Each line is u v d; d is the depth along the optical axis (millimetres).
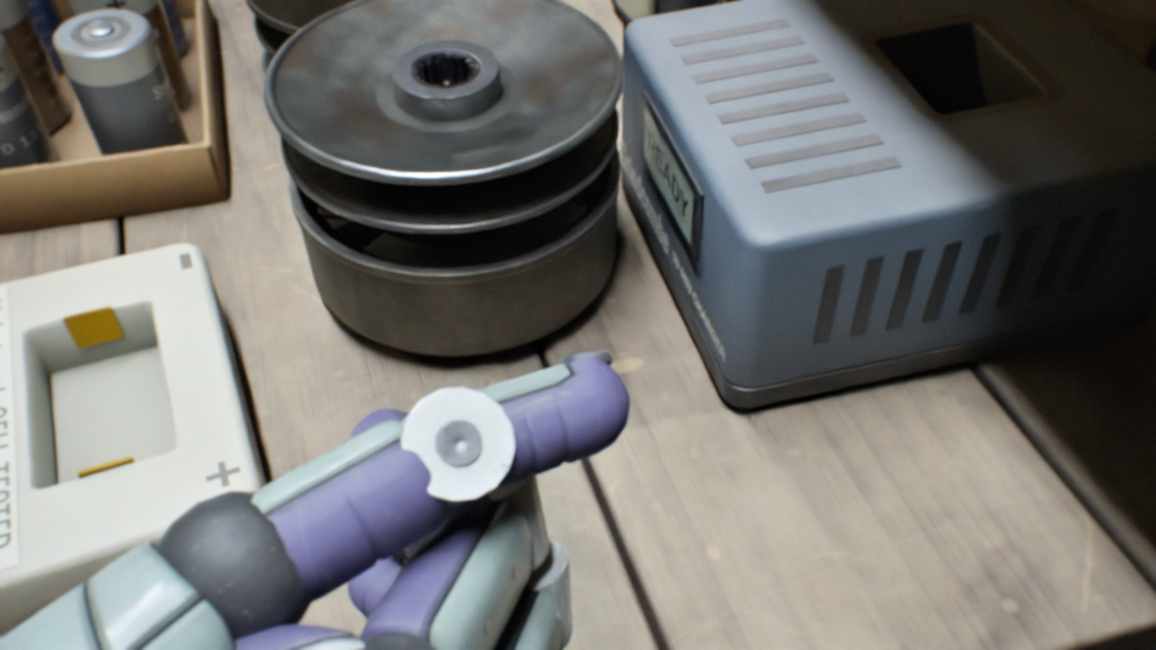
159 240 416
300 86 341
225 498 149
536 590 185
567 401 162
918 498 327
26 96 409
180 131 431
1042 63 351
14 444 305
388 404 356
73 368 353
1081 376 361
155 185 419
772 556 313
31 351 337
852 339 334
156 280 353
